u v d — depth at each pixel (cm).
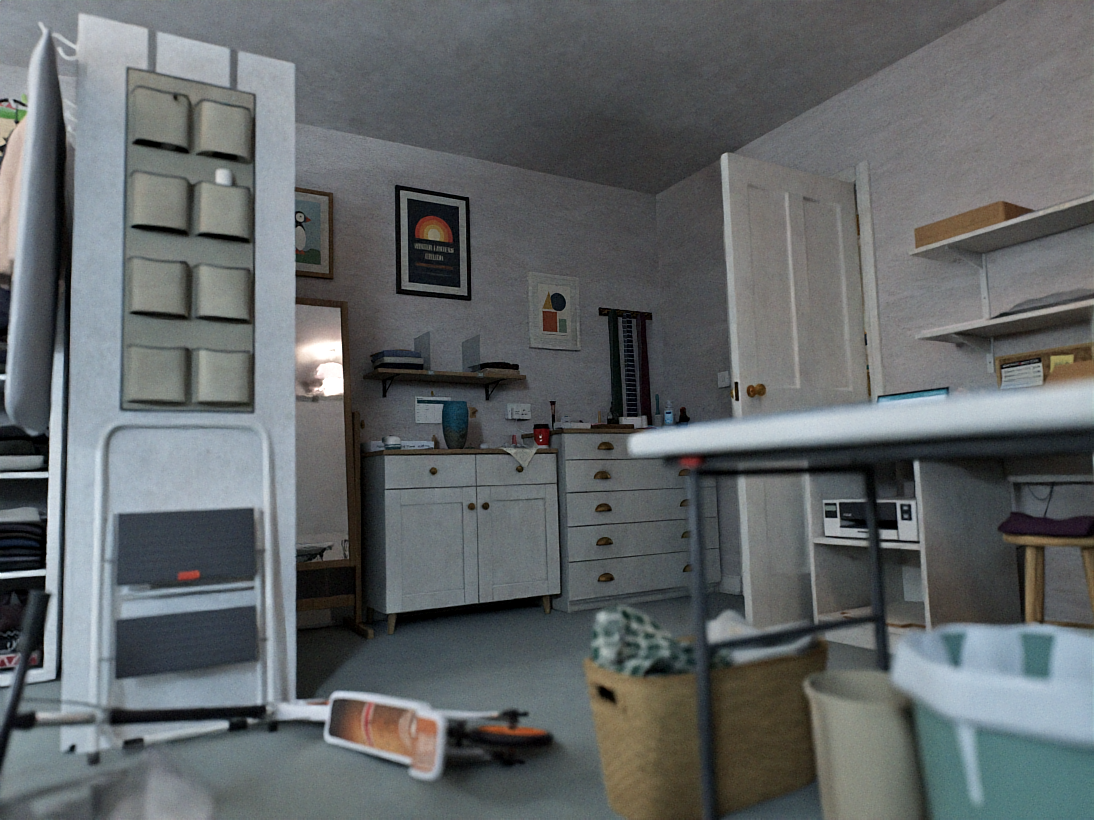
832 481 307.0
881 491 321.6
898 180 334.6
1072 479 263.9
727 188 314.1
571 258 449.9
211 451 215.5
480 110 368.6
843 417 95.6
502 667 268.6
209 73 224.7
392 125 381.2
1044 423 75.1
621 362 461.1
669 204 474.3
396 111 367.0
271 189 230.6
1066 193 274.9
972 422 81.1
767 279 321.3
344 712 191.4
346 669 272.9
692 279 454.1
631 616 163.3
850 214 350.9
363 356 381.2
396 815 151.2
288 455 225.9
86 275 204.1
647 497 402.3
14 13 283.4
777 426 105.1
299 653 301.7
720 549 429.2
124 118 212.2
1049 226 269.3
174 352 206.5
